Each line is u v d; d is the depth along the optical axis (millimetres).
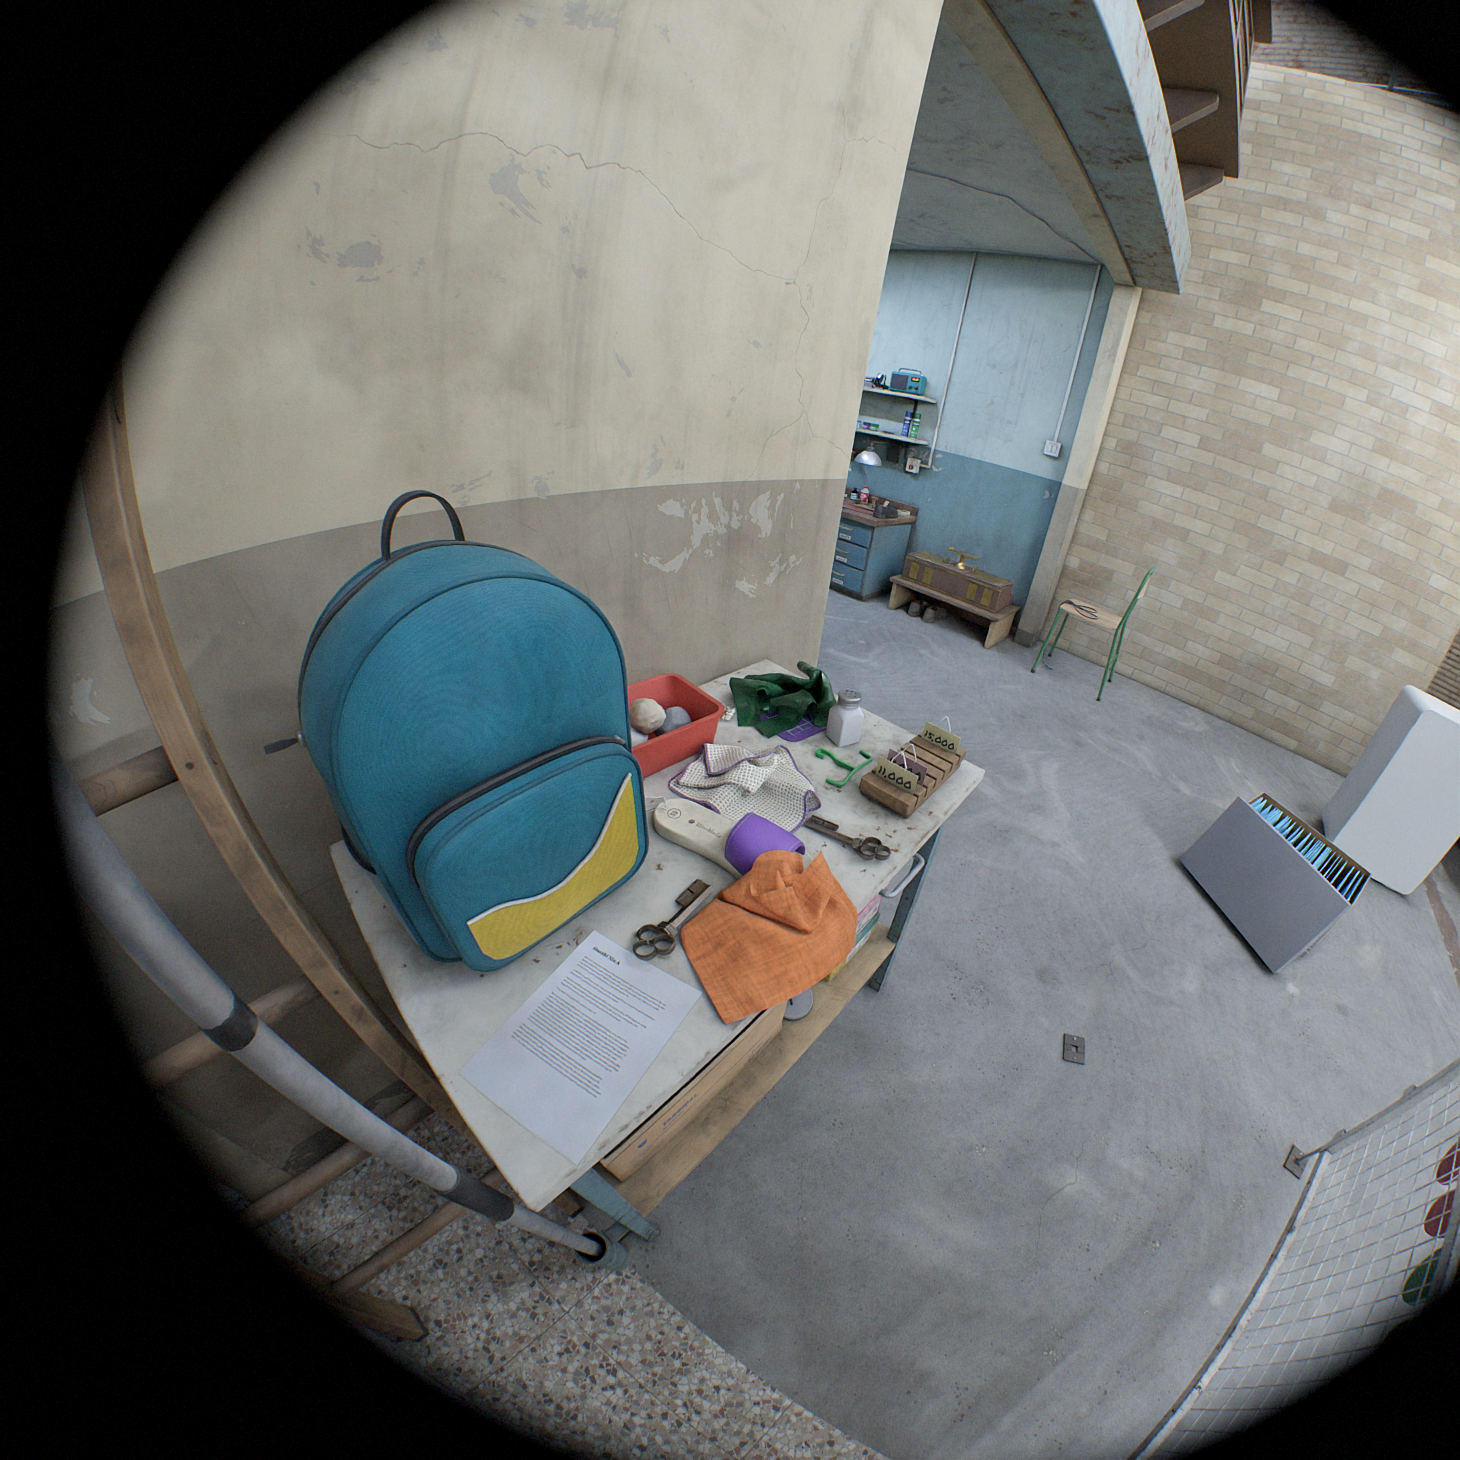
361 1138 175
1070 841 1961
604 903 569
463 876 369
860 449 3959
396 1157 198
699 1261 679
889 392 3476
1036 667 3392
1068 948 1511
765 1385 500
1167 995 1383
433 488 519
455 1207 484
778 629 1248
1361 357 2089
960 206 2265
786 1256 719
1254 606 2938
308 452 379
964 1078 1115
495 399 533
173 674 209
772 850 630
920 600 3820
